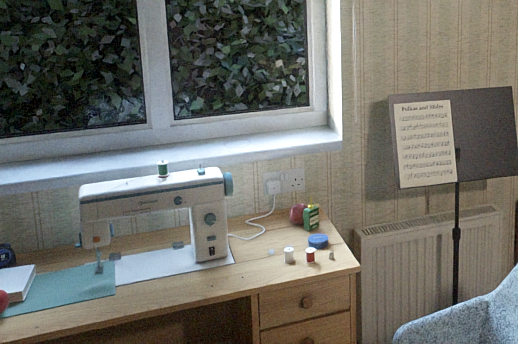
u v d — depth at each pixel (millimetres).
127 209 2157
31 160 2470
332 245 2434
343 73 2706
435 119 2668
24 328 1948
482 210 3030
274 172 2661
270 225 2563
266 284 2186
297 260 2330
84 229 2126
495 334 2338
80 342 2449
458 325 2327
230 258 2325
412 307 2932
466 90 2728
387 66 2780
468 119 2718
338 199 2811
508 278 2338
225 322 2664
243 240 2450
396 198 2926
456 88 2939
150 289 2143
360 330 2859
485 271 3057
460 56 2914
